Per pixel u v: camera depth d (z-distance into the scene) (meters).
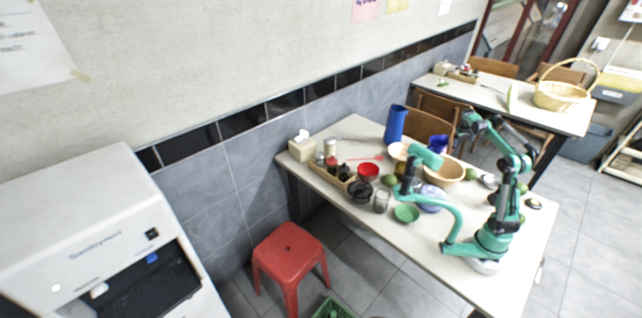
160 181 1.043
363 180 1.255
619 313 1.497
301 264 1.253
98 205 0.622
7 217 0.593
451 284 0.893
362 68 1.686
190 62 0.936
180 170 1.084
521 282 0.899
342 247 1.825
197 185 1.176
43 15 0.645
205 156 1.140
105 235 0.594
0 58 0.626
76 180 0.689
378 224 1.088
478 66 2.649
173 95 0.944
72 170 0.720
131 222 0.625
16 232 0.562
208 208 1.280
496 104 1.947
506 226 0.812
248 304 1.529
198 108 1.031
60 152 0.785
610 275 1.673
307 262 1.262
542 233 1.055
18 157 0.725
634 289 1.604
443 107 1.923
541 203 1.164
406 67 2.112
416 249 0.997
